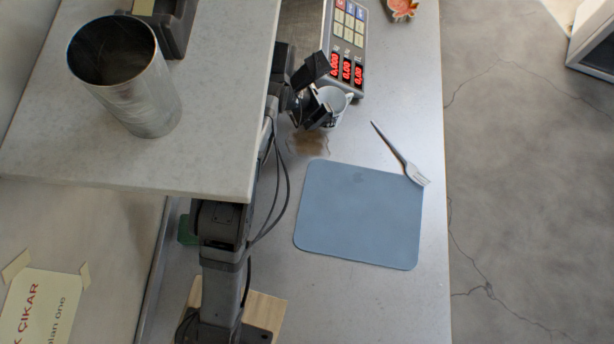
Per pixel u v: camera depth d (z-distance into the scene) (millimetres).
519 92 2069
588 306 1685
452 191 1853
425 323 834
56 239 482
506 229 1796
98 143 382
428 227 910
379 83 1048
